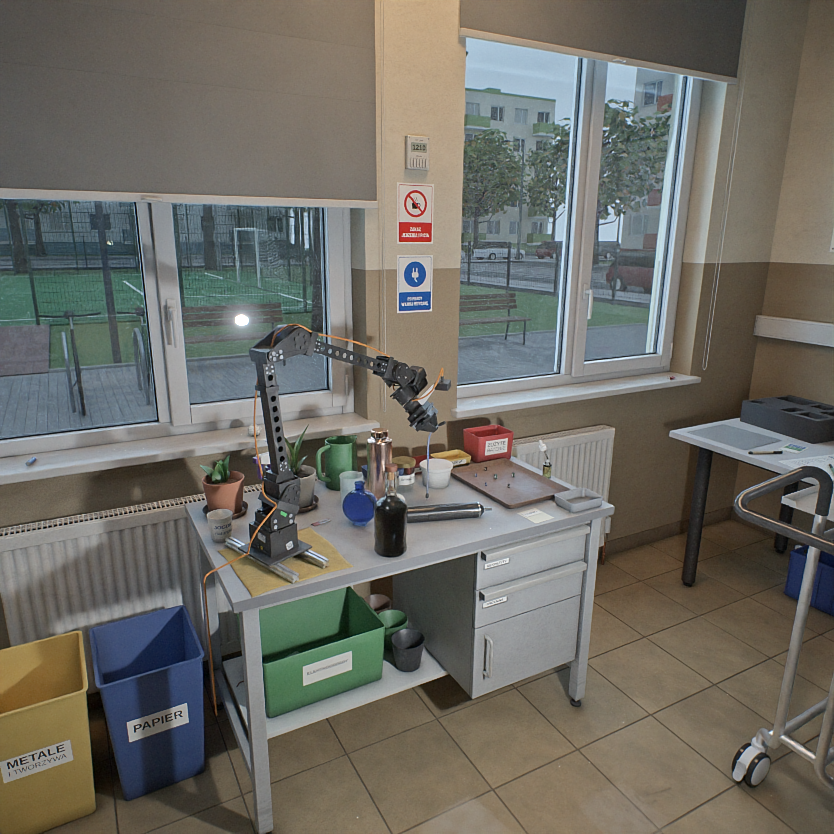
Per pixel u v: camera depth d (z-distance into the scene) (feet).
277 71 6.541
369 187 7.296
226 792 6.230
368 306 7.712
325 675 6.521
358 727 7.064
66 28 5.639
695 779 6.425
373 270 7.629
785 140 10.509
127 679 5.725
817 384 10.621
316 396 8.042
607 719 7.212
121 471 6.824
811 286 10.509
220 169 6.508
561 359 10.023
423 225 7.787
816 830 5.884
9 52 5.494
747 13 9.441
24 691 6.260
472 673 6.537
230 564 5.459
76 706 5.596
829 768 6.572
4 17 5.422
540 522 6.319
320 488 7.113
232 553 5.646
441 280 8.100
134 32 5.883
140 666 6.758
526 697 7.544
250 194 6.704
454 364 8.503
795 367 10.908
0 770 5.431
